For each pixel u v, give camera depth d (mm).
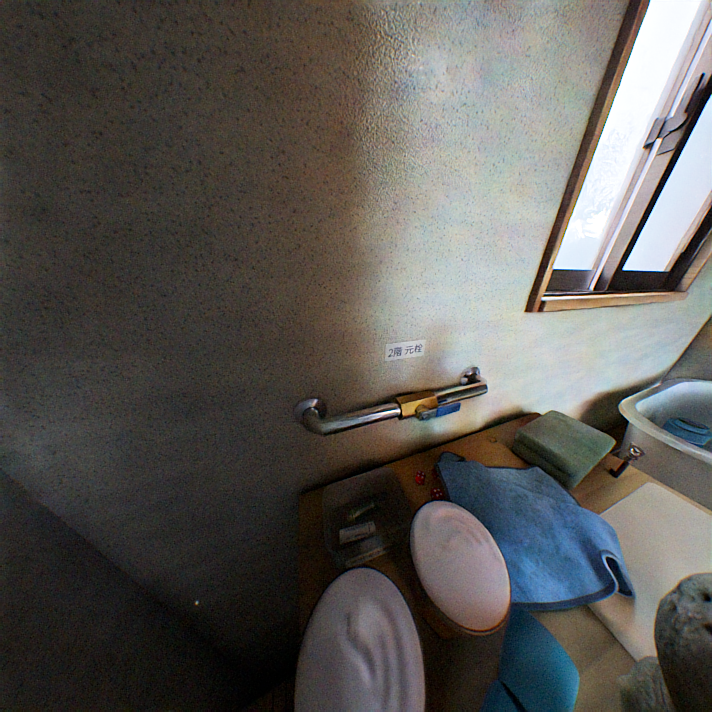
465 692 162
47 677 182
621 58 216
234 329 195
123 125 127
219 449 240
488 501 278
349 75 154
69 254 139
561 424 377
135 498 226
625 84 317
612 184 392
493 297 304
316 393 258
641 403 600
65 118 119
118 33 114
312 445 291
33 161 120
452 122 192
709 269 568
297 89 147
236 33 128
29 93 112
